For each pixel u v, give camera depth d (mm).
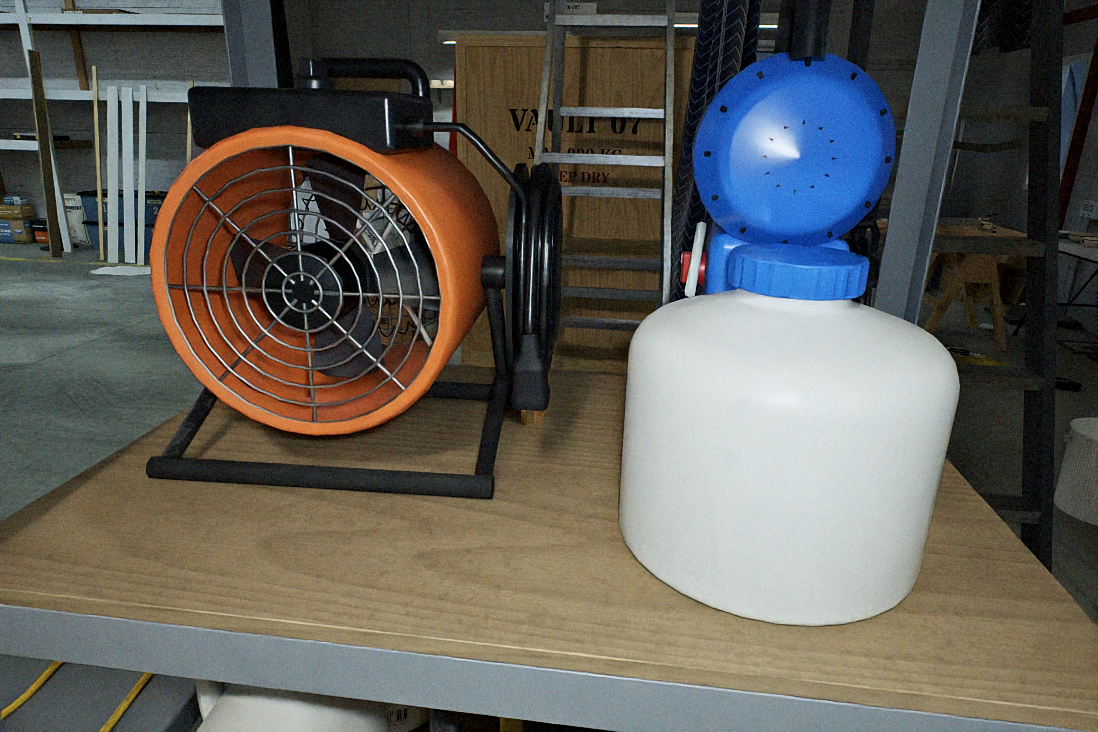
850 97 440
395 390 545
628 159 2174
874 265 6969
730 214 484
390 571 441
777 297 407
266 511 505
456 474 529
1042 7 1591
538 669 382
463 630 391
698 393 380
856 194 456
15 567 436
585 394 741
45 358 4158
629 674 375
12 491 2688
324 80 484
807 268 391
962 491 559
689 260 553
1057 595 434
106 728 766
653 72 3313
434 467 576
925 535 418
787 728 372
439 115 7062
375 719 588
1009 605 424
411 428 648
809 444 359
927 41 657
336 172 540
